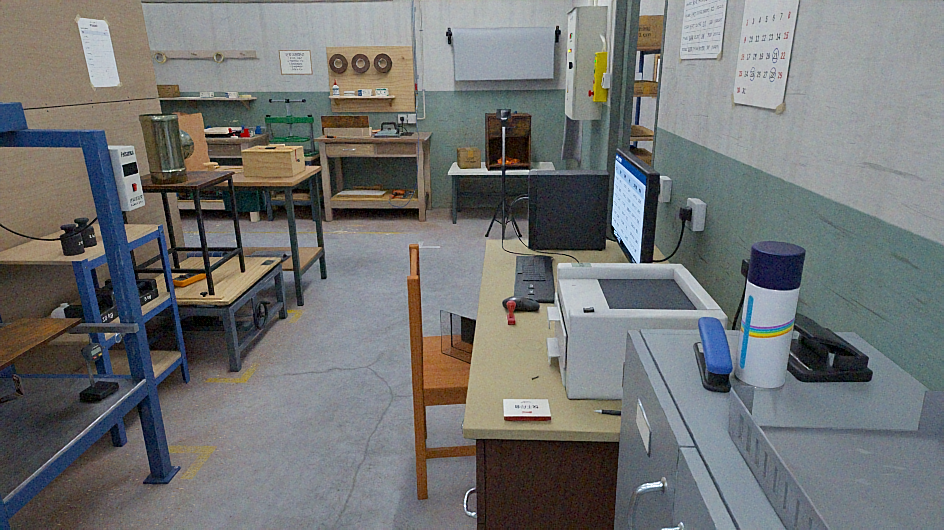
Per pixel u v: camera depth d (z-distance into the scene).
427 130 6.163
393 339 3.349
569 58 4.040
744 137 1.529
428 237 5.323
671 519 0.780
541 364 1.469
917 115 0.897
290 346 3.284
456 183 6.161
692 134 1.955
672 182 2.184
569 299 1.415
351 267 4.555
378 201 5.834
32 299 2.499
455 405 2.693
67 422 1.863
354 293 4.034
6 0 2.386
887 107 0.966
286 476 2.250
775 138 1.355
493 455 1.256
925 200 0.878
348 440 2.455
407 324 3.540
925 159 0.879
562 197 2.292
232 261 3.496
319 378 2.944
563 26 5.792
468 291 4.042
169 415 2.658
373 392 2.810
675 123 2.153
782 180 1.318
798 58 1.256
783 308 0.821
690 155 1.974
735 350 0.982
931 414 0.743
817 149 1.174
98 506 2.125
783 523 0.613
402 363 3.078
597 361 1.281
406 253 4.878
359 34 5.912
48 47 2.588
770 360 0.845
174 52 6.043
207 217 6.122
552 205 2.304
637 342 1.017
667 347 0.994
